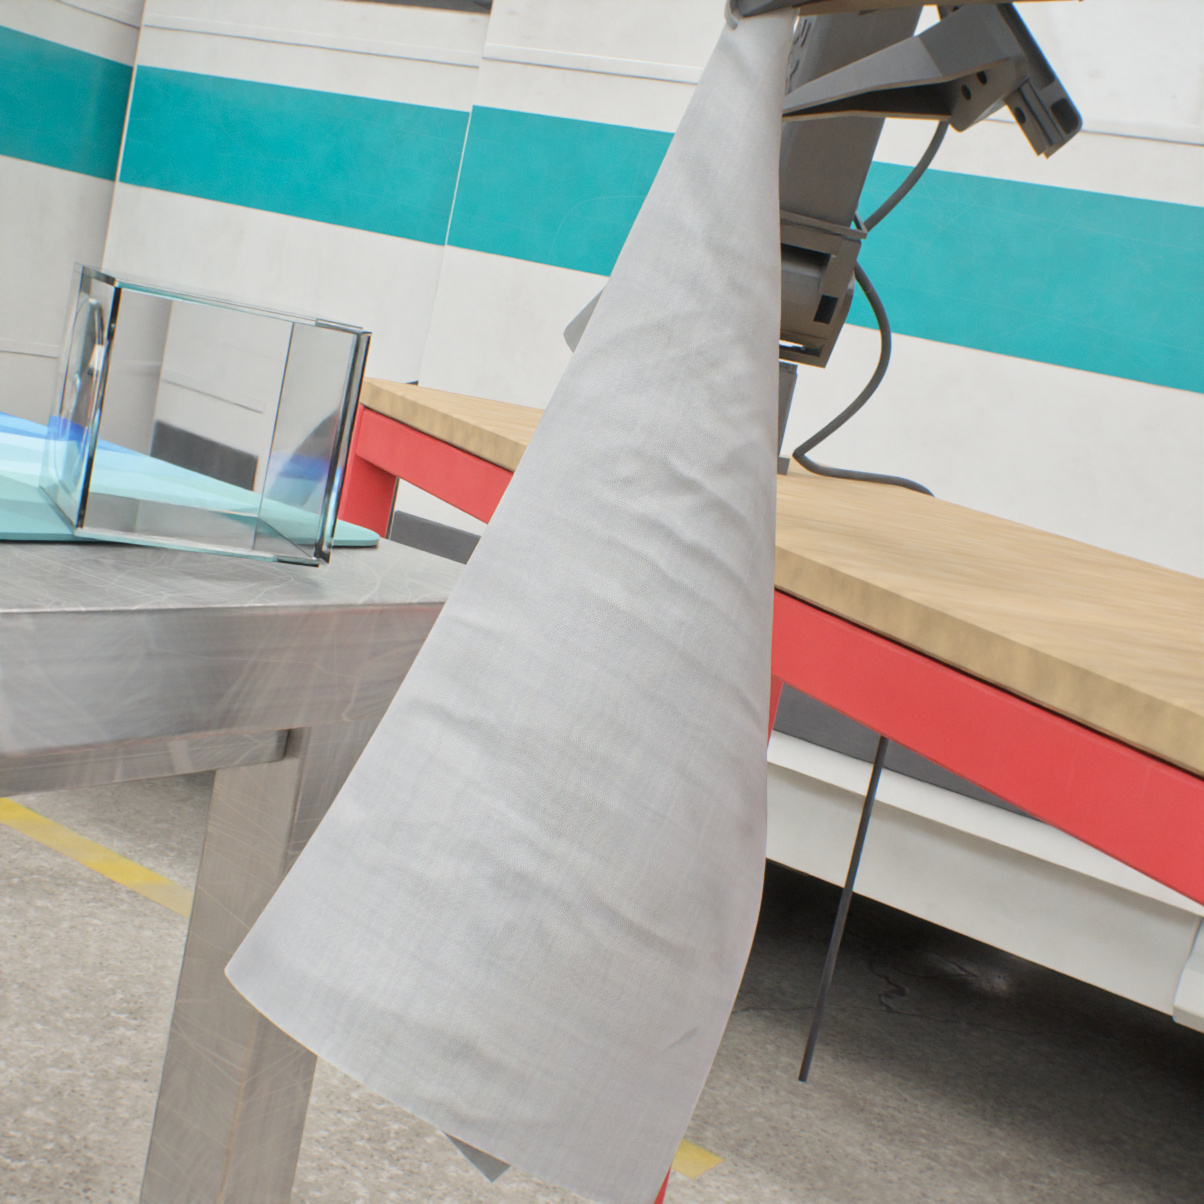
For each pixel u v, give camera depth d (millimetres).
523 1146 430
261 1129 626
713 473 437
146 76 2999
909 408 2149
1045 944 2182
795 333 965
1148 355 1987
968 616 527
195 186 2938
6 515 530
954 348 2115
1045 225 2050
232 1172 619
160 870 2722
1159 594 748
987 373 2093
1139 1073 2755
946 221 2117
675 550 434
